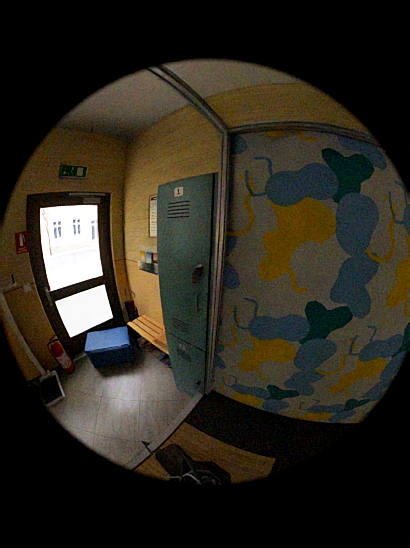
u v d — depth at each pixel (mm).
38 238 749
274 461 166
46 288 898
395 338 131
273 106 490
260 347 359
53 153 519
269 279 308
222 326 411
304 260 257
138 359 1479
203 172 911
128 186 1395
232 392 478
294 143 192
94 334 1357
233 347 410
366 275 183
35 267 752
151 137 1052
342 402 223
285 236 267
